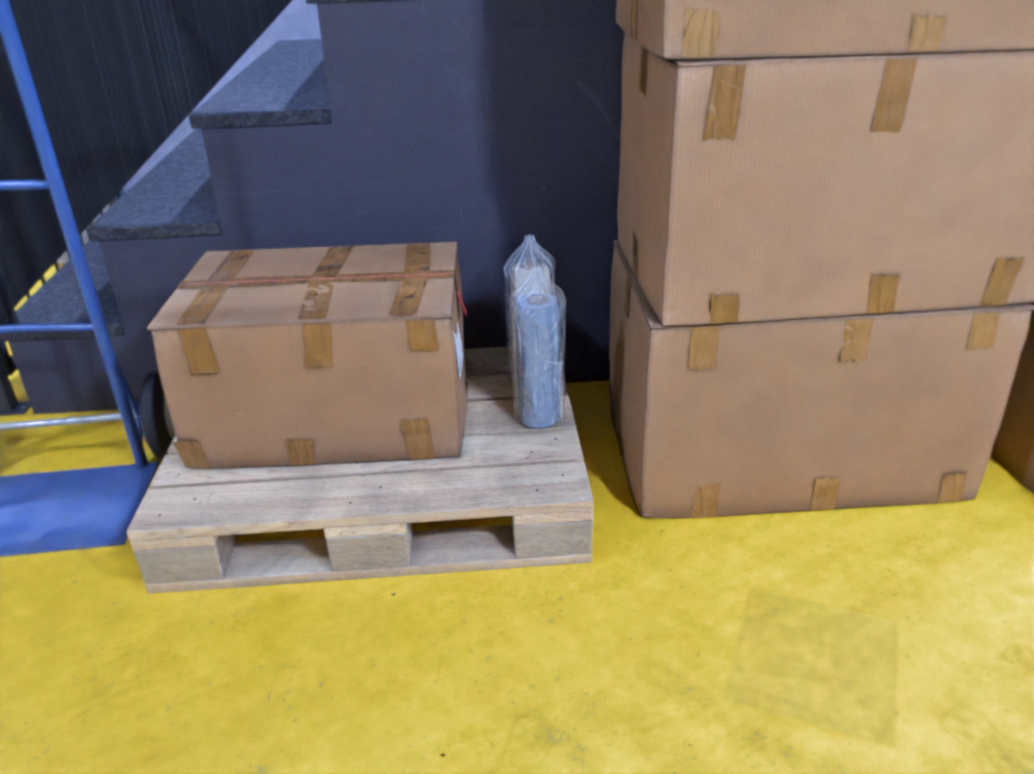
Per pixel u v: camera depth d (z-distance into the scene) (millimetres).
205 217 1882
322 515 1466
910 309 1459
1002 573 1506
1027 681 1301
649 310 1495
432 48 1712
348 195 1849
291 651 1390
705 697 1291
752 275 1396
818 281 1412
